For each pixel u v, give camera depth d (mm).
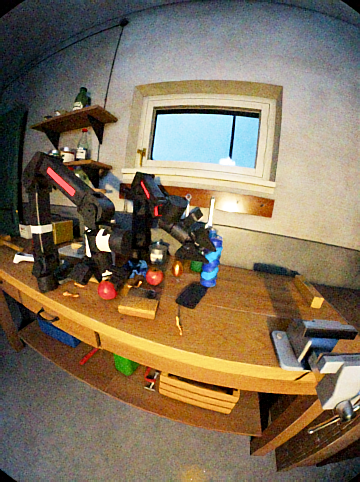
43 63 884
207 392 631
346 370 166
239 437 617
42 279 440
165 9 603
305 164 711
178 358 352
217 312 501
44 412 568
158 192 599
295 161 721
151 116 955
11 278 485
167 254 1008
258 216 835
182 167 993
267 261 875
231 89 768
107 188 1005
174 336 385
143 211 758
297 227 795
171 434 633
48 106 973
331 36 429
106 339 457
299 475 340
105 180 996
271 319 476
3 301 787
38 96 974
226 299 581
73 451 432
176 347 352
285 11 449
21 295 556
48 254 431
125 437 580
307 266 823
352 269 752
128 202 992
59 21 572
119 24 684
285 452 439
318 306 535
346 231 723
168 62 726
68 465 356
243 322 459
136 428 640
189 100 877
